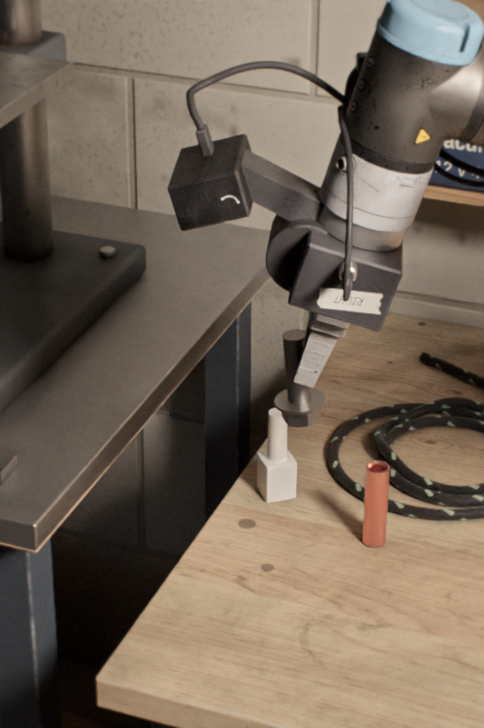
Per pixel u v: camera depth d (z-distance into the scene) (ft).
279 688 3.889
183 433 6.192
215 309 5.120
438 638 4.060
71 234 5.369
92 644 6.870
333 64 5.292
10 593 4.400
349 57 5.262
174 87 5.537
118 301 5.163
